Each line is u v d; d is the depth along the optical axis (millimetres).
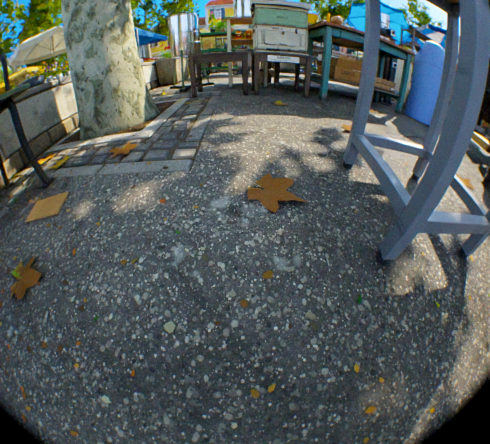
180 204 477
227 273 322
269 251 358
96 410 90
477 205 206
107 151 797
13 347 103
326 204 457
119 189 537
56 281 267
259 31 1350
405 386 90
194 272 324
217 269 330
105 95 906
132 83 1000
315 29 1396
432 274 238
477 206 205
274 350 206
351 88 3058
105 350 184
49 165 739
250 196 479
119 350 191
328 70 1410
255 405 137
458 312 138
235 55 1442
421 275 247
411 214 224
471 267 196
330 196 481
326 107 1346
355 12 2719
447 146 144
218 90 1973
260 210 452
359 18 2898
